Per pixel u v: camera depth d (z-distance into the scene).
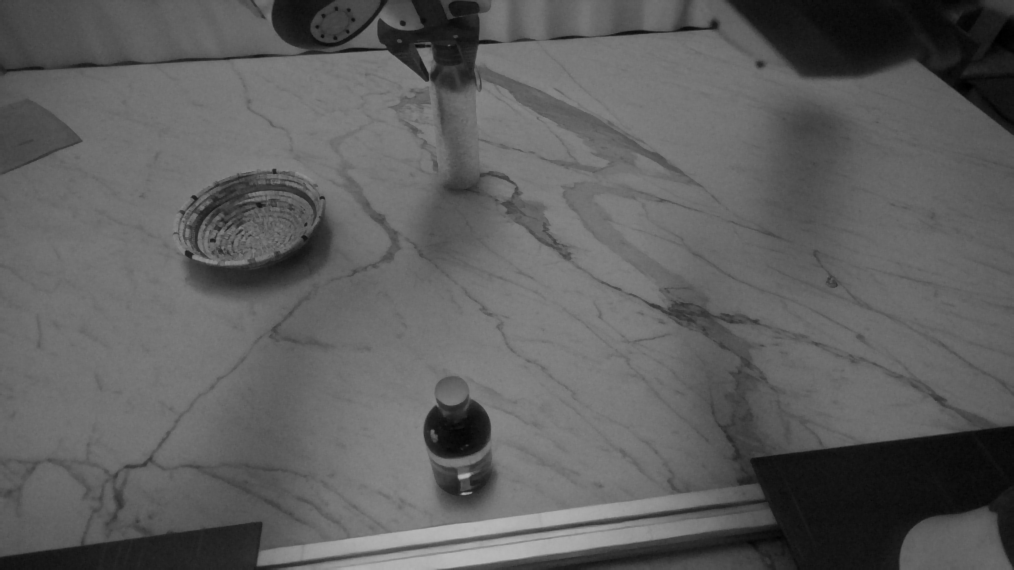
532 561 0.503
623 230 0.835
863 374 0.668
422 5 0.556
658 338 0.704
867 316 0.726
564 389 0.656
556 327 0.716
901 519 0.512
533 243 0.817
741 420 0.629
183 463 0.598
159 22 1.127
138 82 1.122
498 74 1.142
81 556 0.493
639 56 1.190
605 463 0.596
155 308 0.738
